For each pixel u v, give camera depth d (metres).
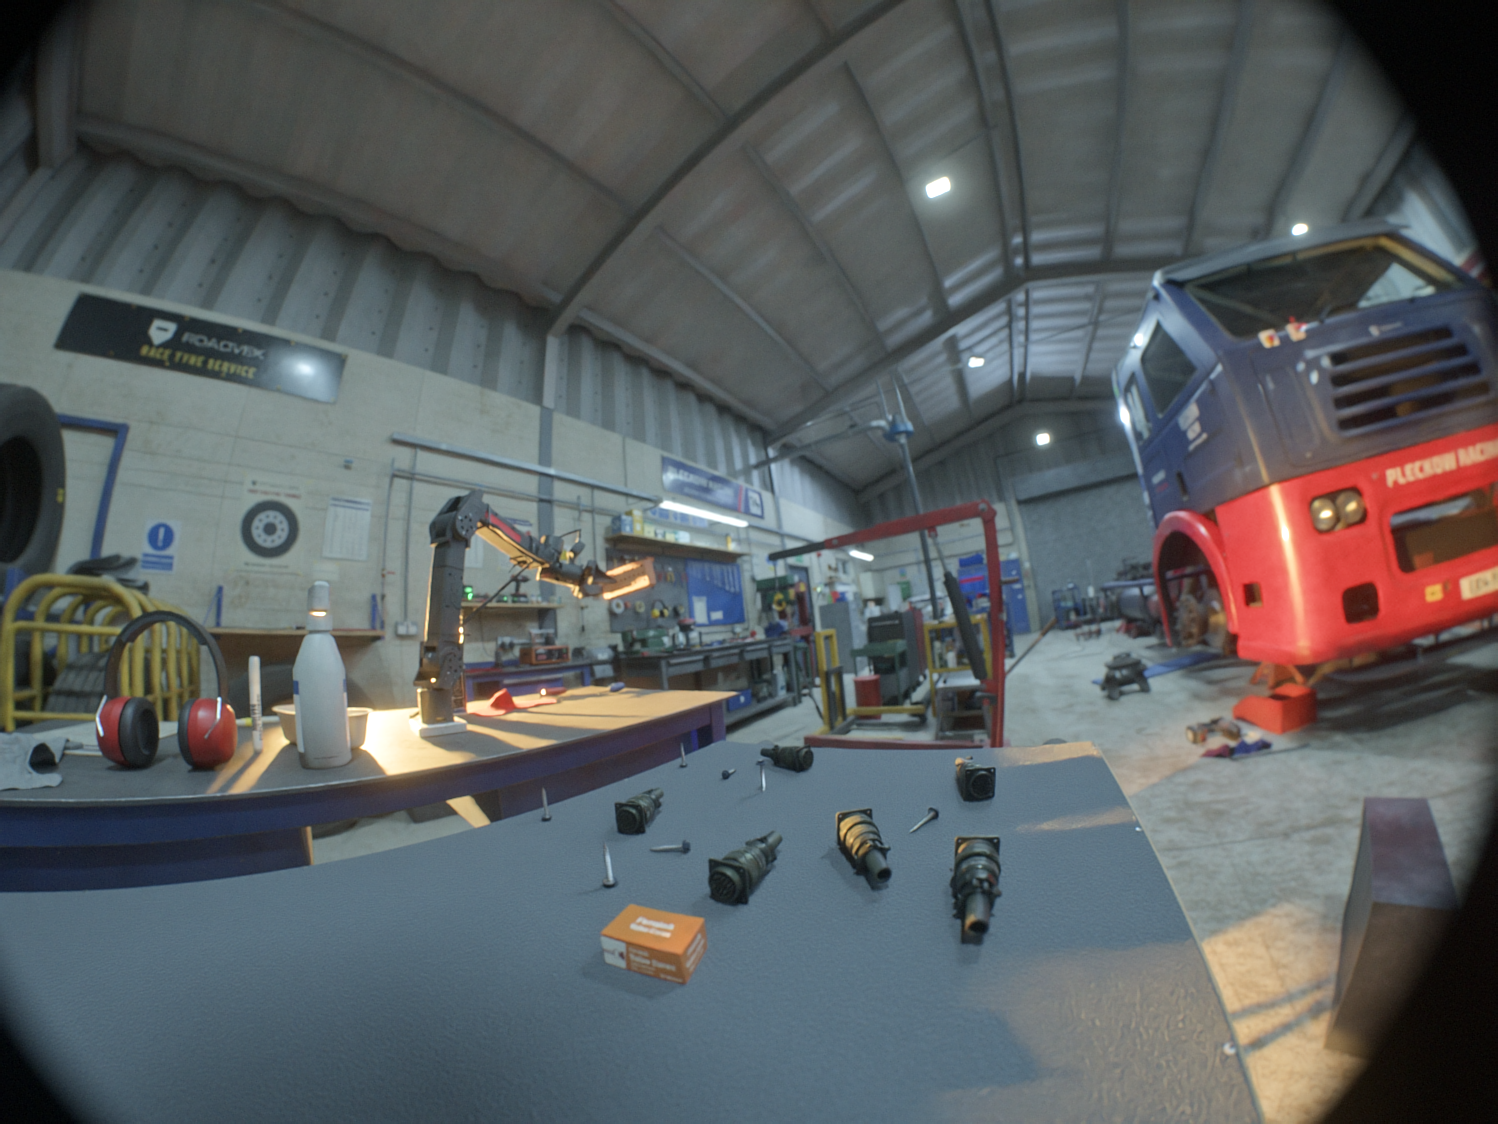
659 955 0.191
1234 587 1.278
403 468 2.553
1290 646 0.858
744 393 6.211
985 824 0.302
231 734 0.317
